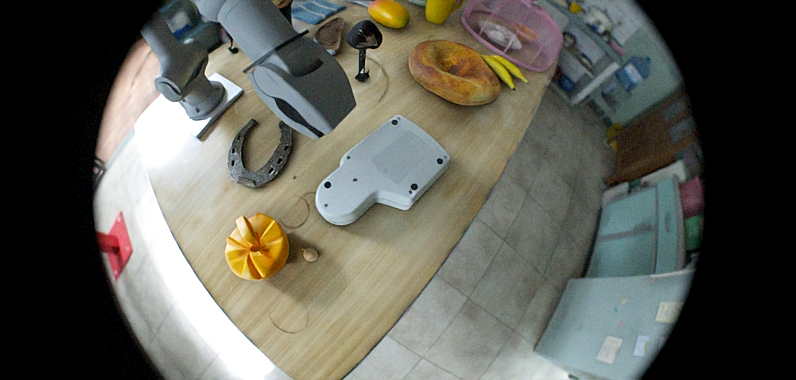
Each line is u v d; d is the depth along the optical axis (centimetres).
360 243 30.5
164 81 18.9
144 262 69.7
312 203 31.1
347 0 51.6
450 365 88.0
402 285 29.6
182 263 78.4
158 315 62.4
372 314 27.5
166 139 28.8
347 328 26.2
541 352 83.7
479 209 35.5
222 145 31.1
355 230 31.0
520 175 132.4
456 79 38.1
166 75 18.5
